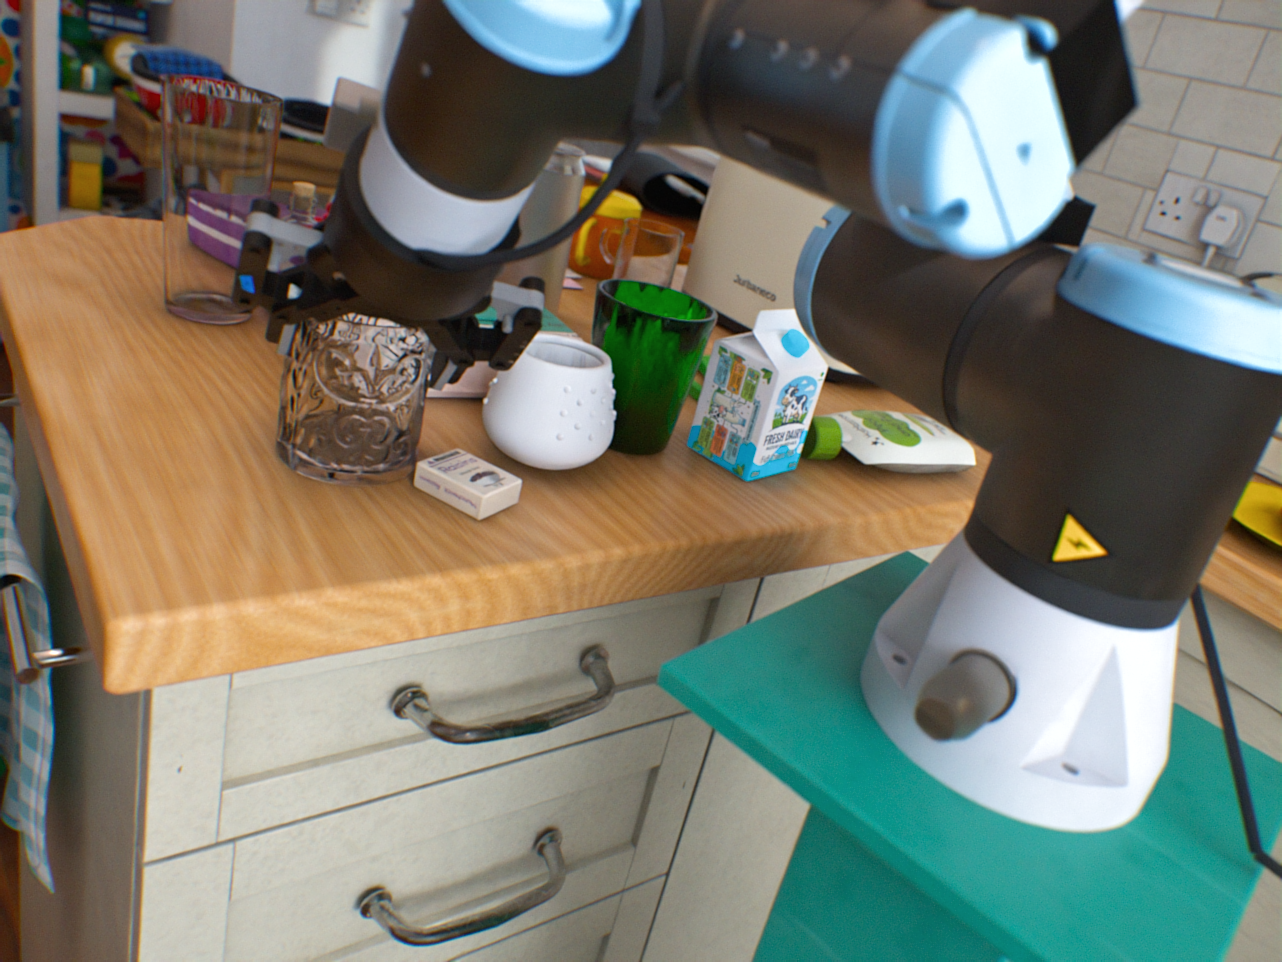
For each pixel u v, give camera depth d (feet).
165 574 1.439
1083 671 1.213
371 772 1.891
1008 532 1.249
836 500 2.305
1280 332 1.072
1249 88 4.390
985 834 1.207
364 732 1.870
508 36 0.947
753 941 3.282
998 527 1.265
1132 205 4.827
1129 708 1.229
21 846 3.581
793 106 0.952
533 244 1.216
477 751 2.039
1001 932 1.083
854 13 0.923
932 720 1.160
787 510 2.185
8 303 2.180
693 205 6.082
